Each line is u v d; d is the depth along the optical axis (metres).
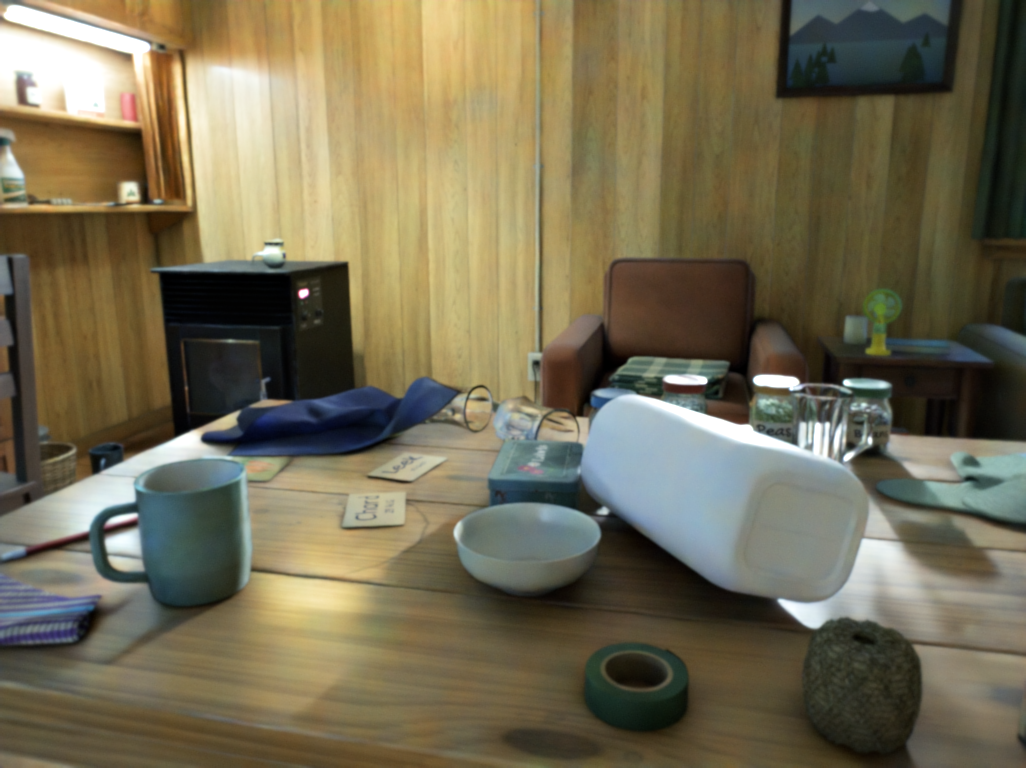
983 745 0.453
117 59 3.483
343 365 3.355
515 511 0.698
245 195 3.649
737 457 0.560
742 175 3.144
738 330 2.946
